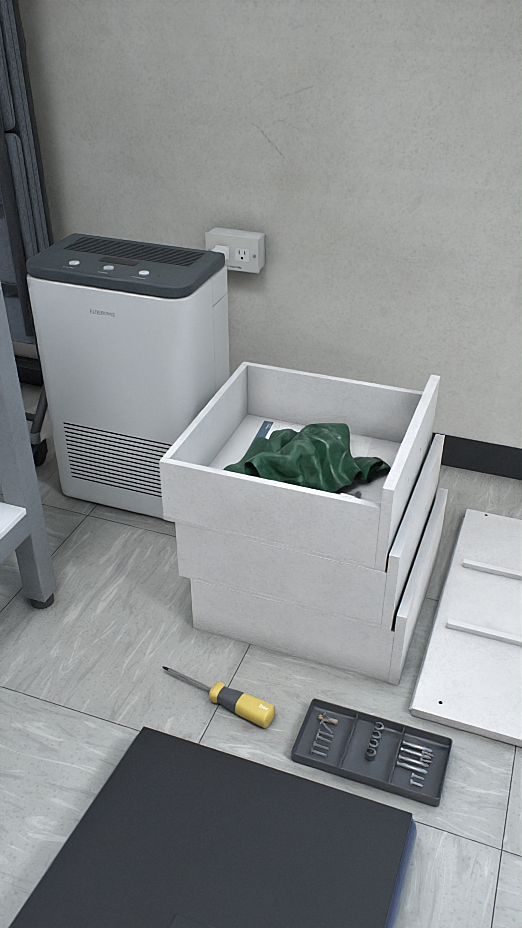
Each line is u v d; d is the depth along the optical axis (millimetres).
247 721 1293
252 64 1574
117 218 1852
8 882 1083
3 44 1541
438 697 1308
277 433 1478
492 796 1185
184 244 1826
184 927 949
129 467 1666
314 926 962
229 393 1487
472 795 1186
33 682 1359
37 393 2167
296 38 1523
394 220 1634
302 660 1397
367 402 1500
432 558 1522
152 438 1603
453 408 1804
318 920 969
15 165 1625
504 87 1445
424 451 1435
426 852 1115
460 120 1497
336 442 1397
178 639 1438
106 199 1836
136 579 1566
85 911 969
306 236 1716
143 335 1482
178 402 1536
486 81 1450
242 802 1108
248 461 1324
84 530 1690
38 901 978
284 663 1392
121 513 1737
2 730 1281
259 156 1662
